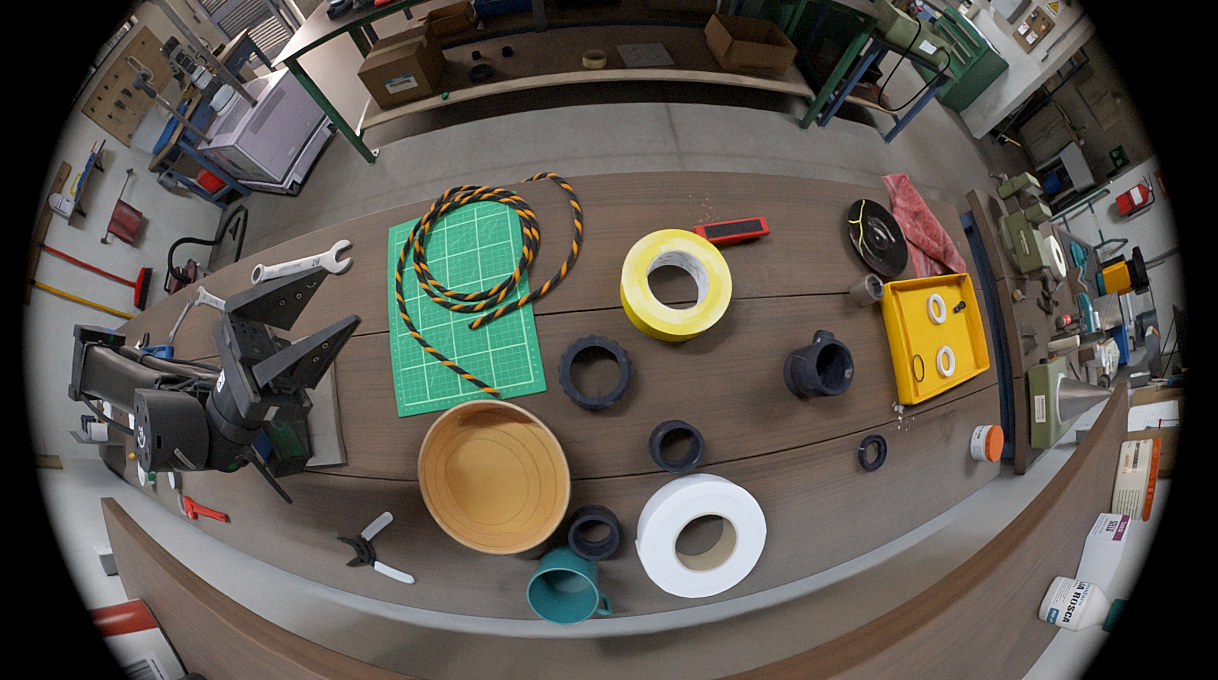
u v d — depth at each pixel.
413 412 0.439
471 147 1.487
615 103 1.534
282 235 1.426
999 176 0.426
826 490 0.423
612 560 0.409
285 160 1.252
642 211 0.493
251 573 0.344
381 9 0.659
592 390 0.449
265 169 1.143
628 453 0.435
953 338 0.460
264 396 0.177
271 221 1.448
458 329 0.459
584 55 1.288
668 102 1.540
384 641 0.304
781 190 0.505
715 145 1.490
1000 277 0.454
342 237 0.490
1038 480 0.305
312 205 1.454
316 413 0.424
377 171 1.477
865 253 0.476
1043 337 0.415
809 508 0.419
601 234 0.486
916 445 0.430
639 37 1.382
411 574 0.398
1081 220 0.746
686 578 0.356
